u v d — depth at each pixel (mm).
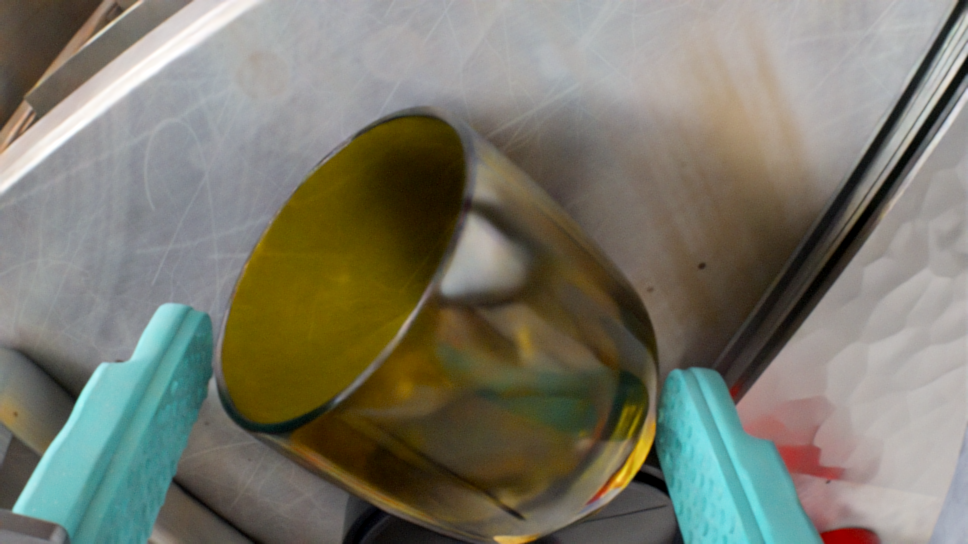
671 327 248
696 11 185
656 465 251
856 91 200
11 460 264
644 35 188
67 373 243
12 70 518
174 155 198
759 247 231
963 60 195
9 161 205
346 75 189
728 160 212
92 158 196
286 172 205
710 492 141
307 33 182
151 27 370
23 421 221
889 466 275
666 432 171
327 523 300
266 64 186
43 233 209
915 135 209
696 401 159
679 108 201
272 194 208
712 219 224
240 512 294
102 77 203
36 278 219
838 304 219
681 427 160
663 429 173
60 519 100
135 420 125
